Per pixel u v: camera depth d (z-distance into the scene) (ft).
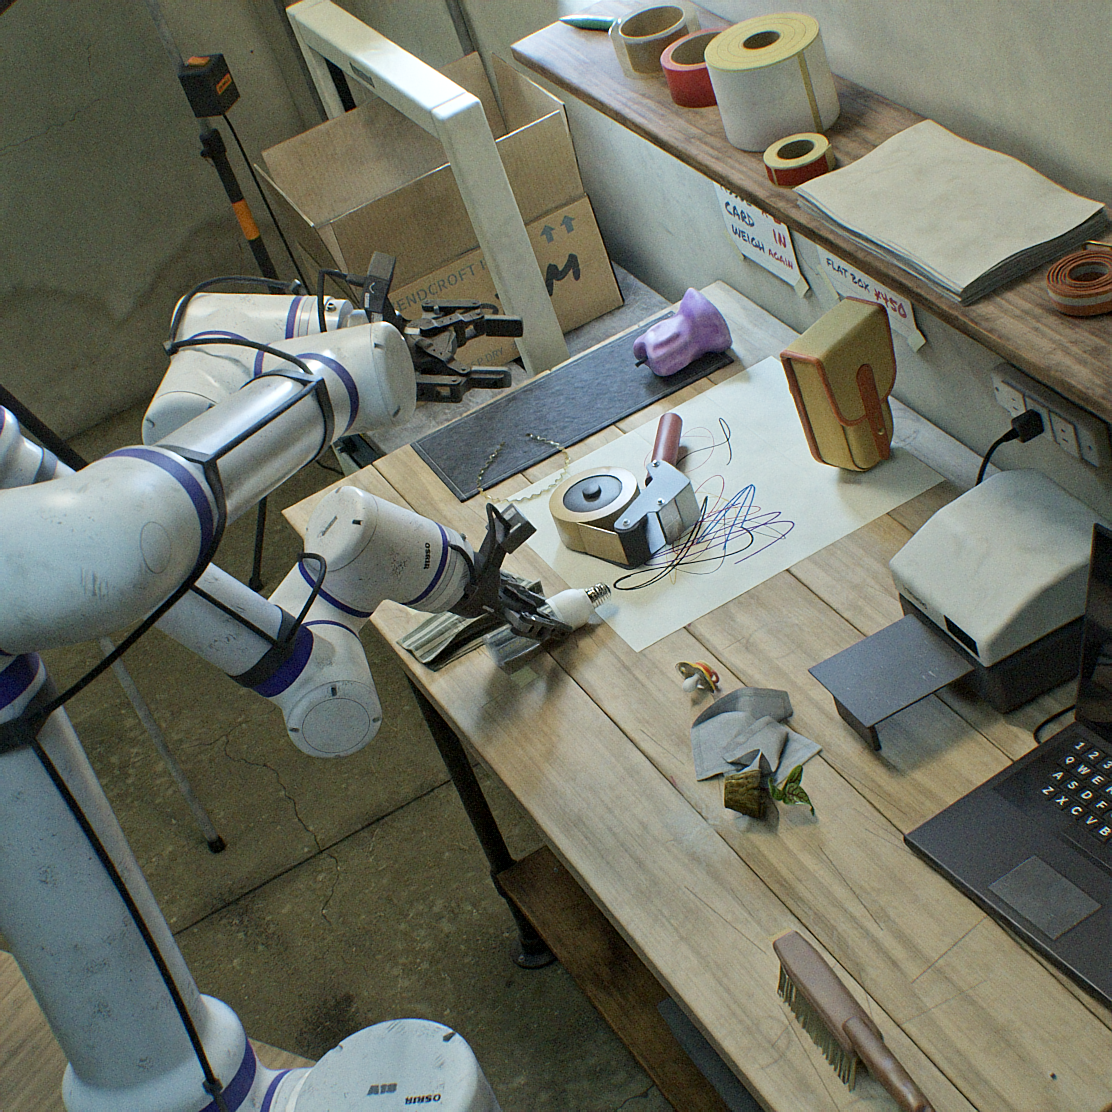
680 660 8.608
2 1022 8.279
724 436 9.680
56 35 16.076
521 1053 11.236
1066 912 7.028
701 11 9.253
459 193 10.638
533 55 9.396
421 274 11.850
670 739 8.275
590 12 9.568
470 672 8.925
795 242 9.688
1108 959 6.842
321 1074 6.319
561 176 10.828
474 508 9.810
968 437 9.104
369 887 12.501
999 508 7.975
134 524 5.346
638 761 8.232
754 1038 7.073
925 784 7.718
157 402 7.098
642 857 7.841
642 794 8.089
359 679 7.914
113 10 16.171
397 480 10.162
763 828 7.780
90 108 16.409
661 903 7.643
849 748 7.964
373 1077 6.254
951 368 8.916
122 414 17.498
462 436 10.260
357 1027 11.699
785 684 8.327
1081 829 7.274
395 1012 11.704
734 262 10.460
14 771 5.638
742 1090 9.616
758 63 7.959
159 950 6.063
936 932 7.193
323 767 13.432
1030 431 8.201
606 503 9.242
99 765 14.086
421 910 12.239
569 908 10.978
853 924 7.321
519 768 8.393
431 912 12.204
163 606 5.633
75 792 5.777
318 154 11.348
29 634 5.354
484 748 8.540
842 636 8.444
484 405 10.443
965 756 7.767
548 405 10.253
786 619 8.615
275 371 6.700
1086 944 6.911
